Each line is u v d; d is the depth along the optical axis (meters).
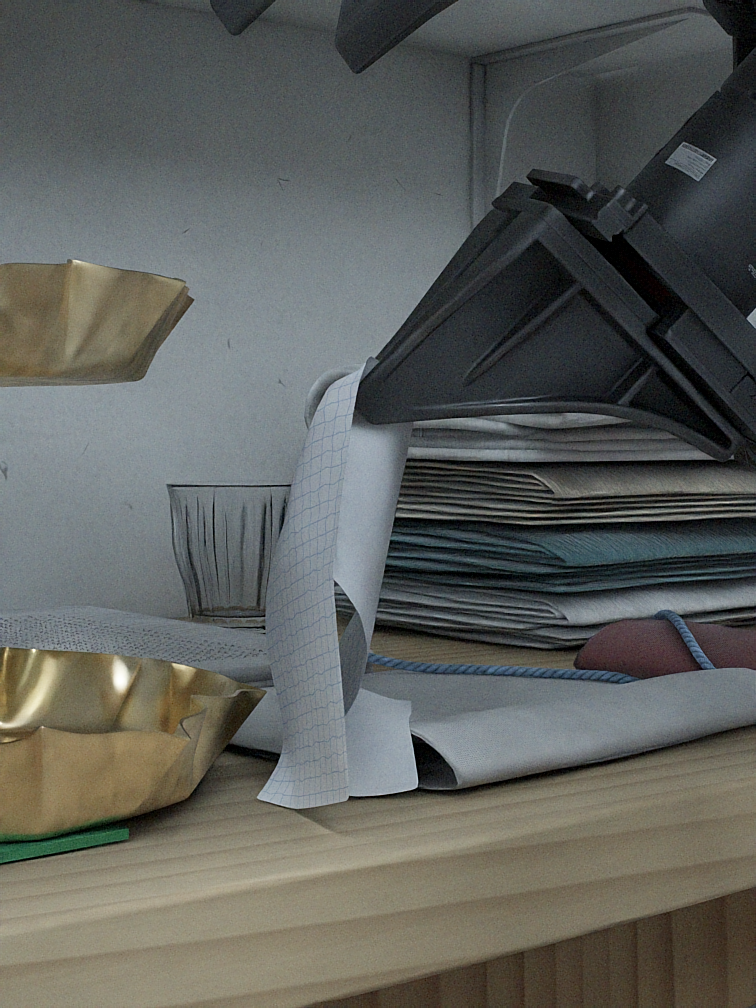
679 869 0.559
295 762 0.539
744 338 0.516
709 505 0.989
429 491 0.989
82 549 1.037
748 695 0.675
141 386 1.058
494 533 0.939
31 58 0.998
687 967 0.695
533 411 0.534
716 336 0.515
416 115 1.186
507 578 0.963
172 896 0.436
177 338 1.073
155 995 0.432
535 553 0.909
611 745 0.604
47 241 1.012
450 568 0.946
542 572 0.894
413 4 0.496
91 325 0.491
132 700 0.621
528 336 0.533
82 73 1.020
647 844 0.548
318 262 1.139
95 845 0.487
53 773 0.469
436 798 0.552
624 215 0.493
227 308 1.095
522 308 0.530
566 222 0.508
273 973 0.456
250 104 1.099
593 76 1.295
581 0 1.040
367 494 0.527
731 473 0.993
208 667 0.767
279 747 0.623
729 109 0.524
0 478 1.000
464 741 0.566
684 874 0.560
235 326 1.100
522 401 0.536
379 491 0.533
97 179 1.031
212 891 0.443
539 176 0.538
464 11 1.072
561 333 0.534
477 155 1.216
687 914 0.693
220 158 1.086
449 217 1.209
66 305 0.486
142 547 1.063
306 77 1.126
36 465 1.014
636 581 0.941
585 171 1.293
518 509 0.909
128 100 1.042
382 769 0.558
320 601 0.514
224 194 1.090
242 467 1.108
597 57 1.129
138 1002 0.429
